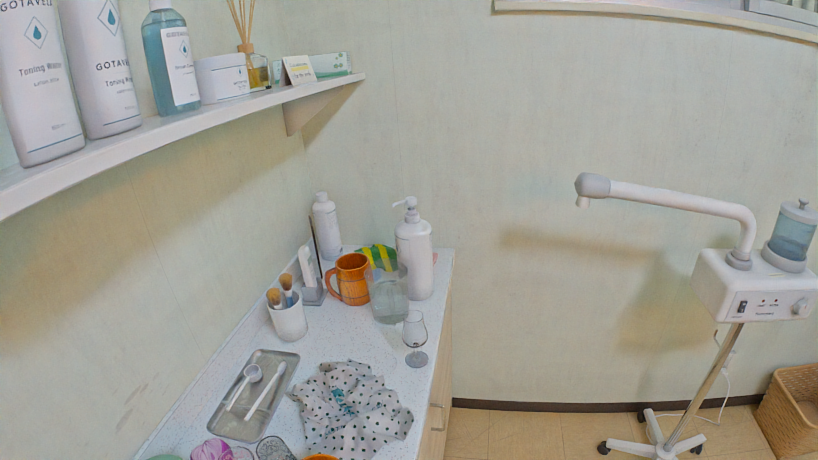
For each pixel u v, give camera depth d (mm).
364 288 900
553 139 946
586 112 895
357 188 1126
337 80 779
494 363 1351
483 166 1020
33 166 254
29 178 200
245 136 805
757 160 828
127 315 497
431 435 824
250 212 840
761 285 642
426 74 935
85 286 424
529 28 831
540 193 1022
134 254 515
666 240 1001
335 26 915
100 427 421
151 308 548
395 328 838
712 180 889
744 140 816
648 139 887
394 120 1009
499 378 1385
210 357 692
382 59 937
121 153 284
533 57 861
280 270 982
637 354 1214
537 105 915
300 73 700
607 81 847
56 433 349
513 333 1268
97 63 310
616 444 1152
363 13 888
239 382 696
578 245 1070
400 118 1003
